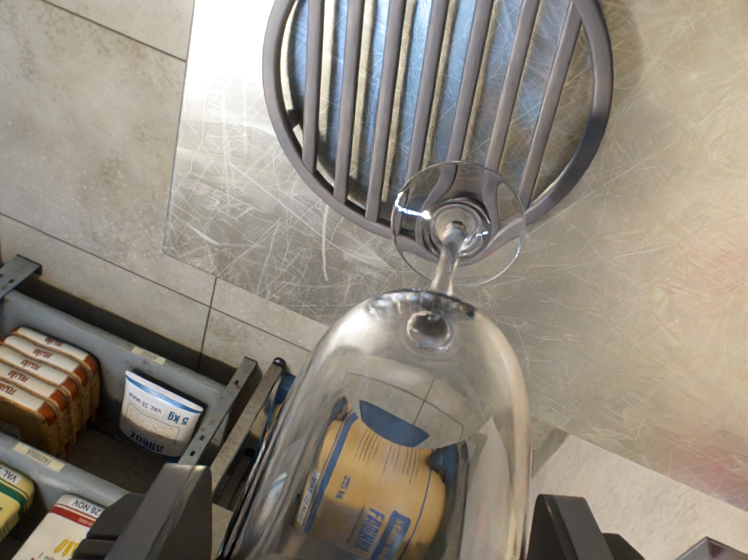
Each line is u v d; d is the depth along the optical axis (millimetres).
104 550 90
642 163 333
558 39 311
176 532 90
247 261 450
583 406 438
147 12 1329
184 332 1868
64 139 1585
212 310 1782
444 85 340
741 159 318
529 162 332
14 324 1827
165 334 1897
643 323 387
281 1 320
